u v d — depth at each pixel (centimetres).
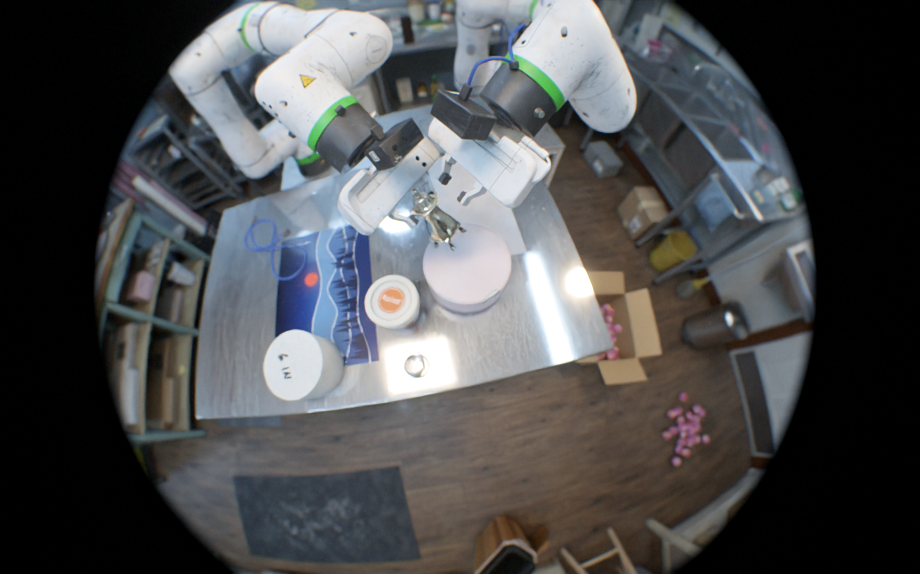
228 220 75.0
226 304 63.0
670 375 133.0
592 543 100.5
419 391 54.1
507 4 41.8
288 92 25.4
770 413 96.9
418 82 188.6
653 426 122.8
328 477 118.8
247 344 58.6
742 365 123.4
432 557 102.5
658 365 135.9
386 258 66.5
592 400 131.3
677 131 108.3
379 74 135.1
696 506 99.6
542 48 22.7
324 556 100.2
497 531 95.7
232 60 36.4
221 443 123.1
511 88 26.0
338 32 25.4
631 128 178.7
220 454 120.3
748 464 102.9
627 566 73.4
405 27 111.2
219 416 51.3
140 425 80.5
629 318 127.1
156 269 116.6
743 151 92.9
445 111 25.7
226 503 107.9
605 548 98.3
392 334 59.0
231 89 112.5
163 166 138.4
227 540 97.3
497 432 127.7
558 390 134.5
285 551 99.2
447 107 25.3
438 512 112.5
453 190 74.1
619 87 27.0
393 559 101.5
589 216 177.0
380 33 28.4
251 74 124.2
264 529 103.8
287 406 52.9
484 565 79.8
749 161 86.6
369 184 34.8
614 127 33.5
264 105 27.0
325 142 30.0
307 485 116.5
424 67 190.2
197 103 38.3
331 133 29.3
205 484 111.2
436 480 119.1
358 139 30.4
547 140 94.2
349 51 27.3
